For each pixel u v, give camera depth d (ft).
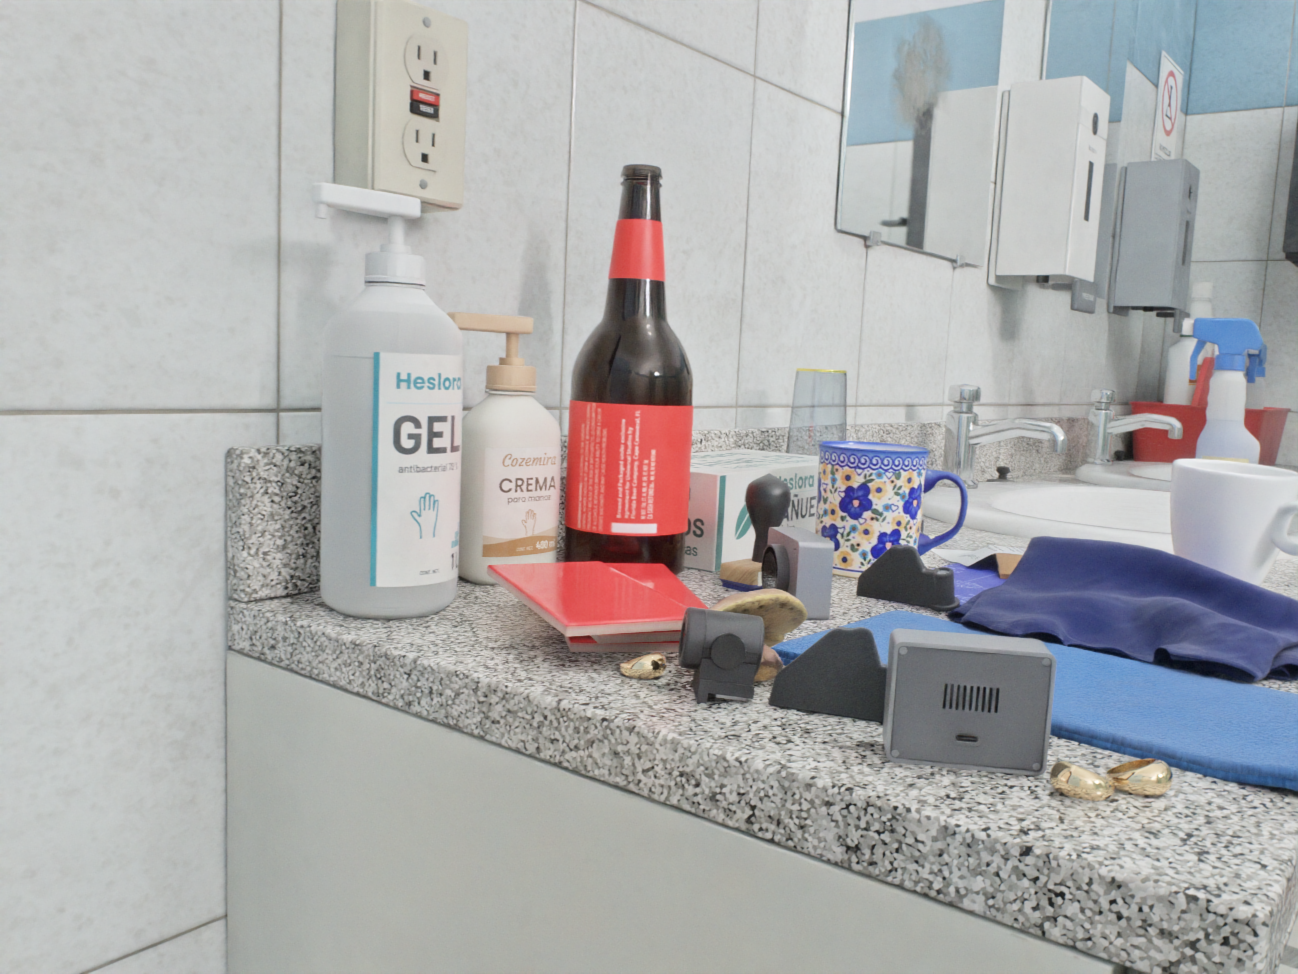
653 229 2.370
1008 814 1.221
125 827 1.974
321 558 2.019
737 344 3.397
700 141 3.126
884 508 2.539
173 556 1.990
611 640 1.799
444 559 2.012
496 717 1.632
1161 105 6.969
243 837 2.096
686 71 3.037
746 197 3.345
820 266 3.755
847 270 3.913
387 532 1.936
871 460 2.525
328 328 1.947
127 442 1.898
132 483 1.913
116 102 1.819
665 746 1.435
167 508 1.970
